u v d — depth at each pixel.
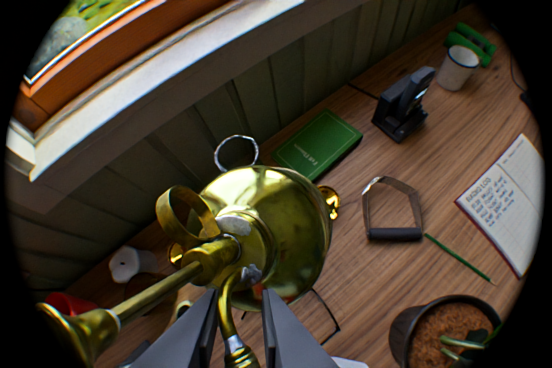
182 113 0.408
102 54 0.317
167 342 0.053
